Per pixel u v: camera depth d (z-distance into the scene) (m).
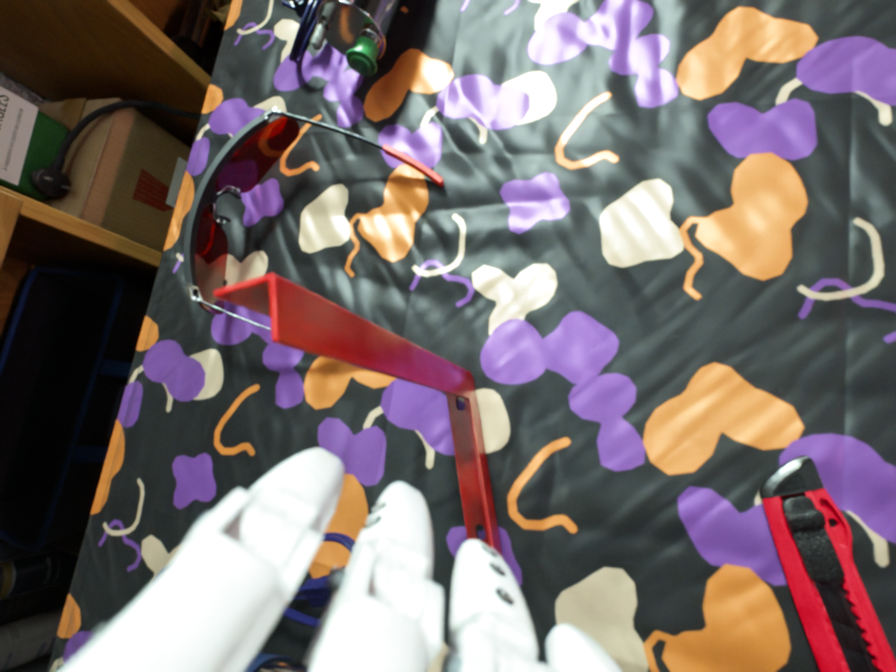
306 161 0.360
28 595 0.631
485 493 0.248
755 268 0.243
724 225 0.253
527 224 0.290
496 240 0.294
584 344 0.263
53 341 0.702
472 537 0.259
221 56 0.419
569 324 0.268
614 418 0.250
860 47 0.249
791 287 0.236
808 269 0.235
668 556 0.229
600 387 0.256
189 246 0.314
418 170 0.315
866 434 0.214
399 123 0.338
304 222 0.348
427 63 0.342
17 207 0.393
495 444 0.268
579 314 0.268
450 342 0.290
